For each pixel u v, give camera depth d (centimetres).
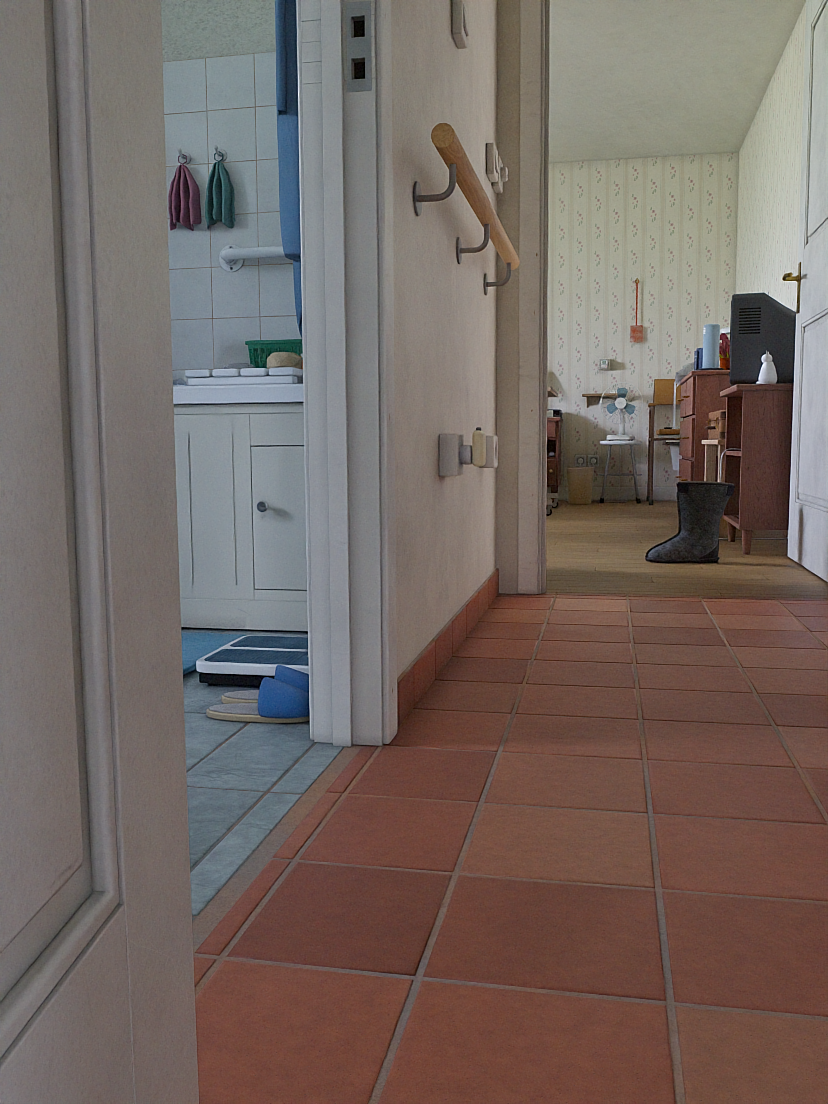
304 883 99.6
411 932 89.4
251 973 82.6
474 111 230.2
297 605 231.2
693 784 127.5
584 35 496.4
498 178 263.3
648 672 189.7
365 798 123.4
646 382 731.0
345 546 141.1
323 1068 69.9
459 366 213.7
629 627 236.5
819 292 321.1
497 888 98.2
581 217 726.6
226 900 96.3
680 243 714.9
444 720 158.0
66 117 42.7
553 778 130.3
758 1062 70.1
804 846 107.6
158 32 53.0
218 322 298.1
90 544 44.9
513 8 270.7
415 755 140.3
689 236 713.1
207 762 137.8
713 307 715.5
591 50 515.7
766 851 106.4
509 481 286.1
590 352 736.6
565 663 198.0
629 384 733.7
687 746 143.4
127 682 48.5
